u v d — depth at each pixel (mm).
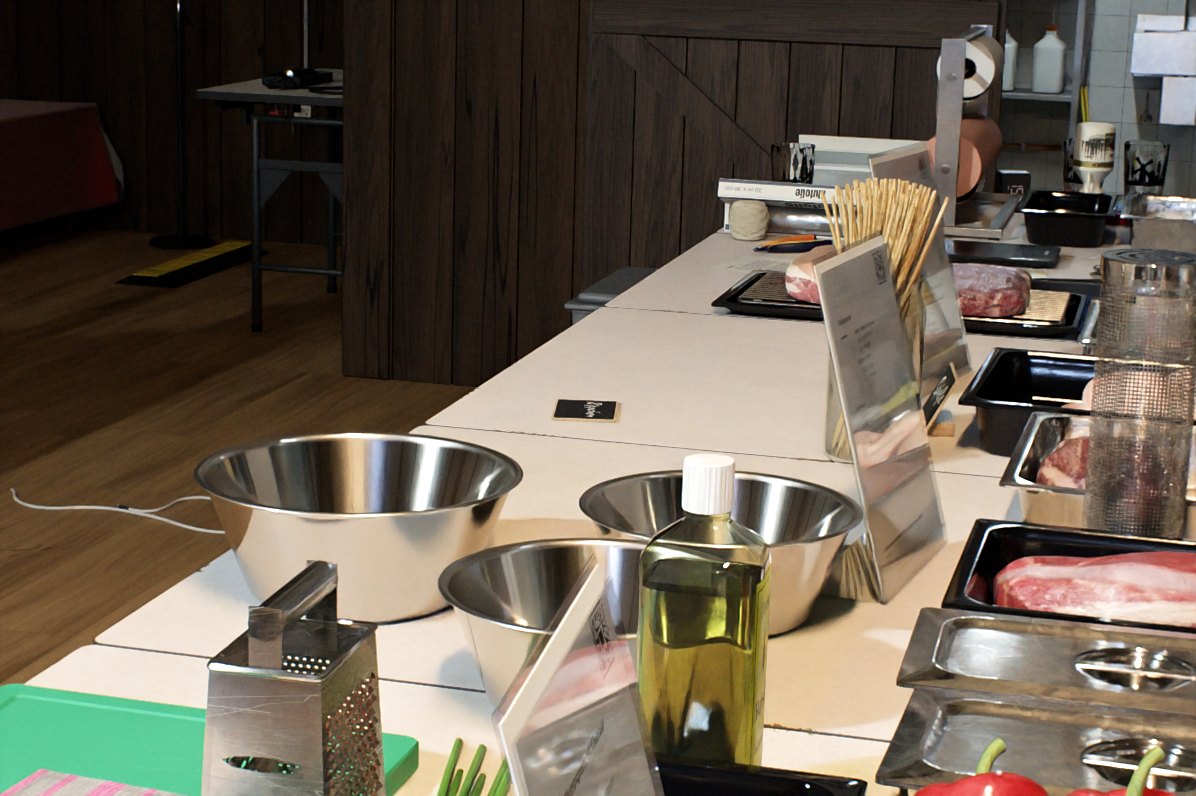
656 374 2814
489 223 5985
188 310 7081
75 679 1681
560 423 2539
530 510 2177
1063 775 1380
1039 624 1657
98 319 6895
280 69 8349
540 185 5927
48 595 4218
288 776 1121
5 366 6193
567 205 5918
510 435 2476
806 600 1820
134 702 1582
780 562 1770
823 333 3112
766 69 5657
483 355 6069
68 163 8332
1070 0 9369
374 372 6155
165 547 4544
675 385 2753
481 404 2622
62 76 8597
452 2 5886
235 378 6122
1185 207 4174
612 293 4633
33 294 7282
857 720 1642
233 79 8409
